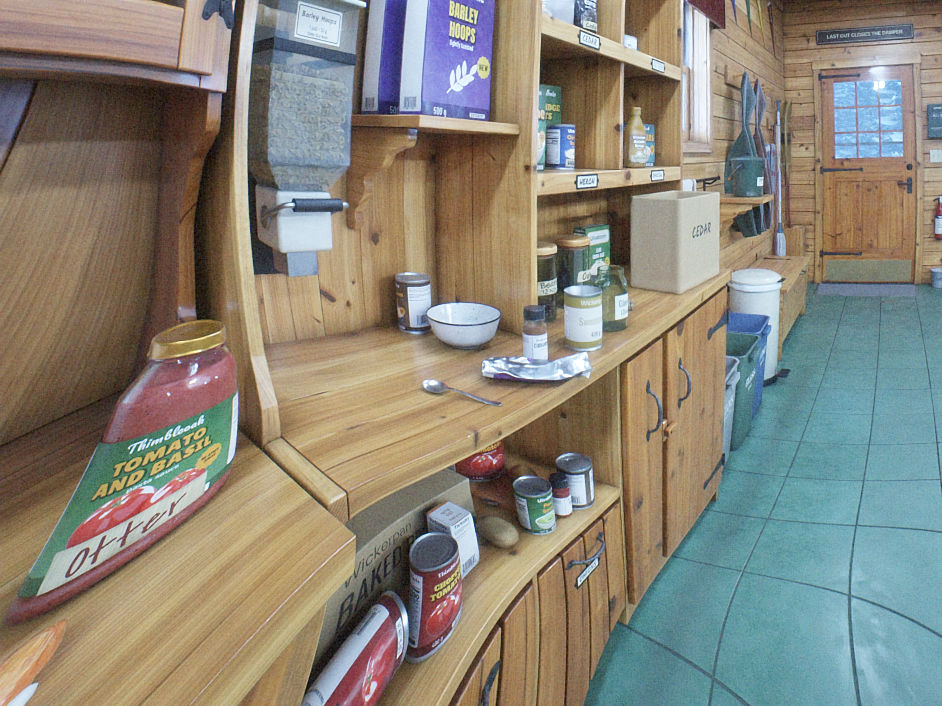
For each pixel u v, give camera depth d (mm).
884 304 3969
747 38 3953
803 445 1910
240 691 265
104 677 269
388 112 918
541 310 852
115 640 281
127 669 269
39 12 294
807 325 3623
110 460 311
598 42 1292
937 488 1365
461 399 661
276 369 578
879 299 4133
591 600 753
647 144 1735
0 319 434
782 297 3022
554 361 786
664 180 1625
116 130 491
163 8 360
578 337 922
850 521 1286
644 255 1419
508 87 1067
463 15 967
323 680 433
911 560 1057
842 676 820
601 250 1429
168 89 537
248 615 274
